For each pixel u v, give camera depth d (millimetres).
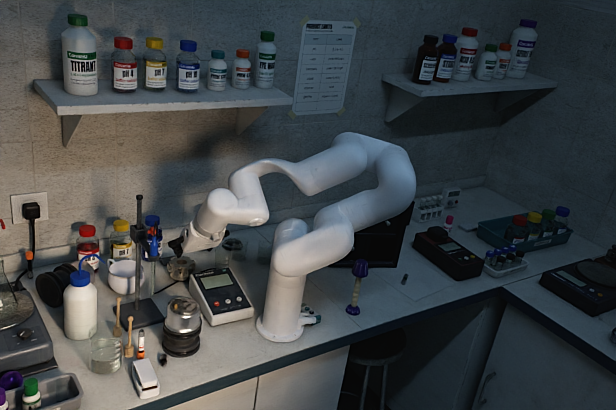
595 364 1766
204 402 1446
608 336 1793
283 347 1529
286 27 1807
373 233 1901
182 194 1864
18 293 1458
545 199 2491
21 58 1453
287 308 1515
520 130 2538
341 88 2027
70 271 1548
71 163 1629
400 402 2463
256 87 1721
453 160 2546
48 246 1700
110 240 1724
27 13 1420
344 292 1791
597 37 2235
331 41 1919
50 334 1461
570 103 2348
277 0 1752
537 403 1949
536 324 1902
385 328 1695
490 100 2502
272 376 1547
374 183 2336
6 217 1601
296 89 1925
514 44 2277
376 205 1384
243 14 1712
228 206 1370
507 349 2009
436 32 2160
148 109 1461
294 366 1581
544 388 1918
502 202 2582
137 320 1524
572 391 1840
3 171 1545
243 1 1695
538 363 1920
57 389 1248
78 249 1653
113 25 1532
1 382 1271
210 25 1671
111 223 1774
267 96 1657
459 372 2166
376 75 2091
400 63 2129
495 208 2515
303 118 1997
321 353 1579
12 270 1661
